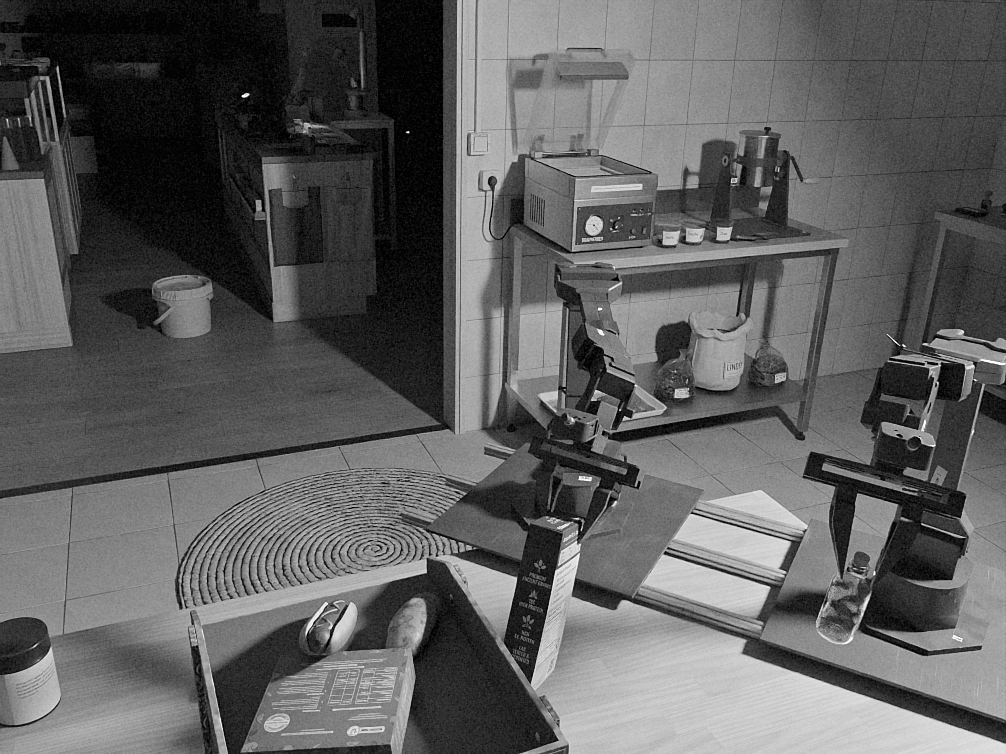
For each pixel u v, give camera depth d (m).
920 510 0.889
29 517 3.173
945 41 4.107
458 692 0.899
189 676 1.244
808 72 3.887
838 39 3.884
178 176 8.928
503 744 0.838
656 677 1.268
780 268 4.222
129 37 10.493
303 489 3.389
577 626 1.366
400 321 5.171
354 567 2.938
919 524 0.882
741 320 3.811
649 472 3.600
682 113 3.725
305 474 3.508
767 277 4.212
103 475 3.453
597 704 1.216
